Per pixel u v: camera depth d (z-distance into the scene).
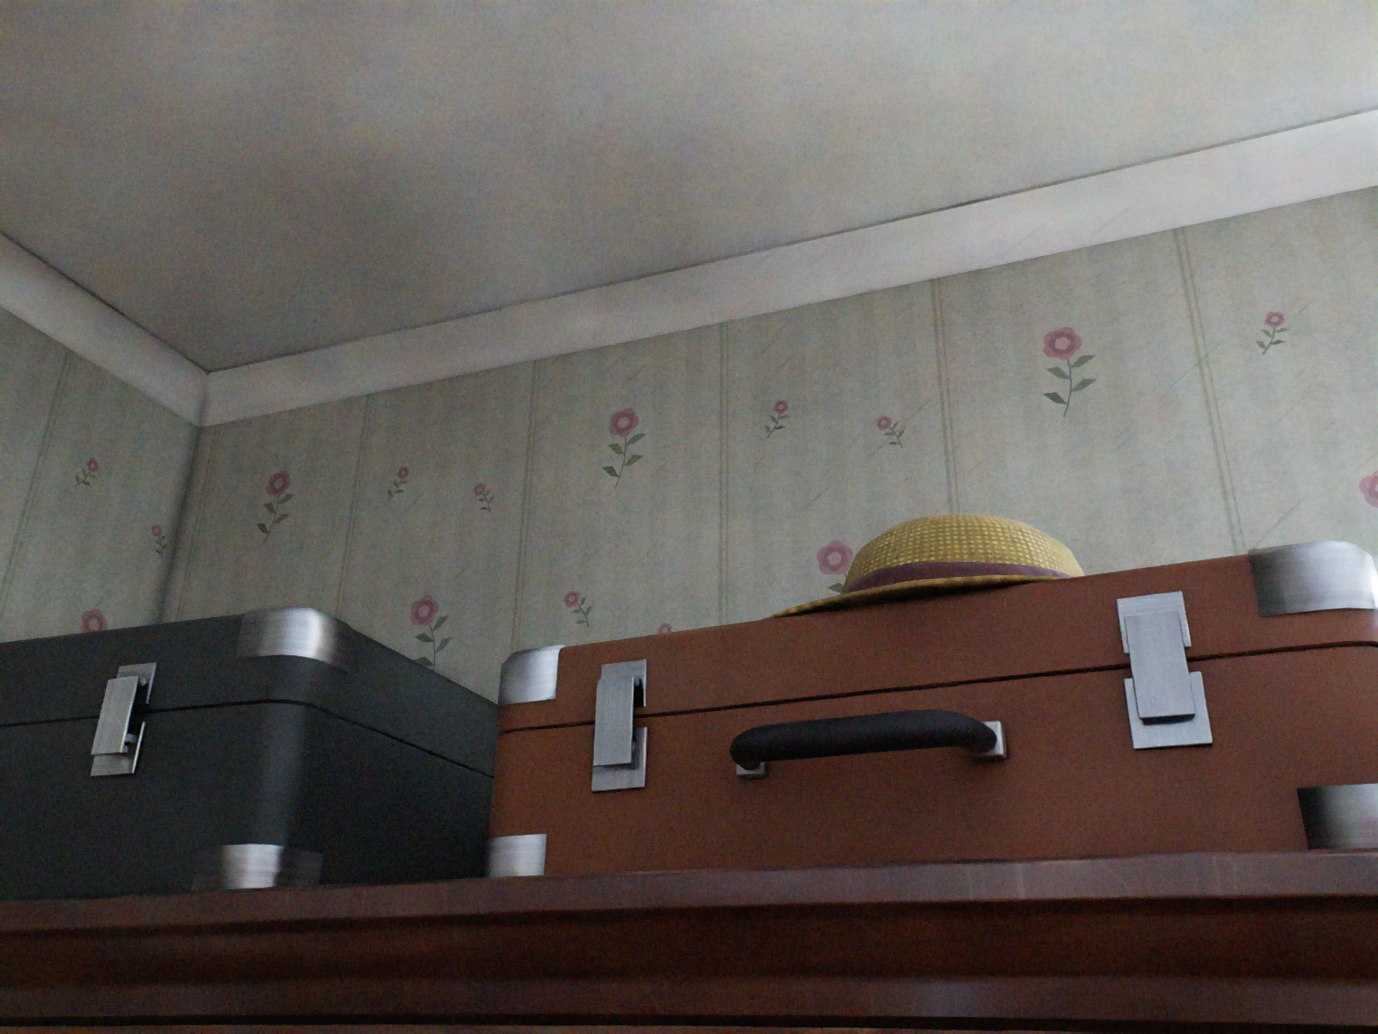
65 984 0.609
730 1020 0.485
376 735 0.805
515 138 1.239
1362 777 0.497
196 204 1.348
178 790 0.728
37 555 1.447
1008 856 0.544
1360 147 1.219
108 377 1.587
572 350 1.524
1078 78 1.156
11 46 1.139
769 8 1.080
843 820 0.584
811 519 1.303
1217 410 1.184
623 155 1.261
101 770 0.751
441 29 1.108
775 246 1.401
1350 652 0.517
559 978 0.514
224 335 1.600
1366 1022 0.407
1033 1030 0.446
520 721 0.690
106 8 1.095
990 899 0.441
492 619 1.407
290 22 1.104
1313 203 1.233
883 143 1.240
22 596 1.420
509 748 0.686
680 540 1.354
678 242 1.398
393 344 1.601
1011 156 1.257
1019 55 1.129
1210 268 1.247
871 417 1.325
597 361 1.504
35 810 0.759
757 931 0.479
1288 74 1.151
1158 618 0.545
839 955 0.470
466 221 1.367
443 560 1.469
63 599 1.473
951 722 0.535
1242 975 0.422
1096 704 0.553
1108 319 1.266
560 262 1.437
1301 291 1.201
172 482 1.667
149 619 1.595
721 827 0.610
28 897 0.734
